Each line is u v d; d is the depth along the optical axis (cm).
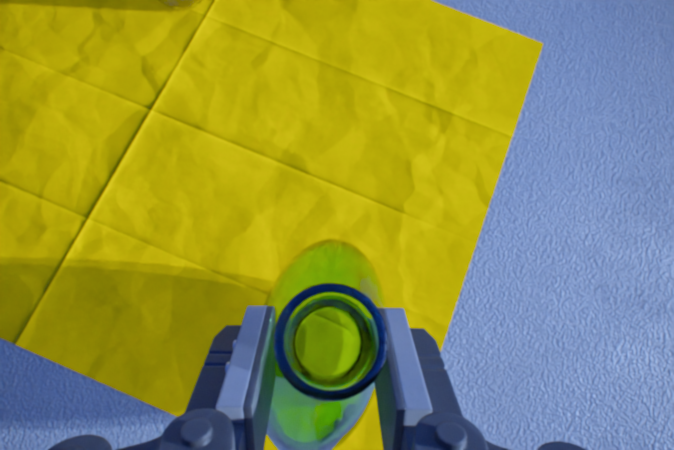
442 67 28.0
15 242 23.9
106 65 26.8
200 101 26.5
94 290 23.5
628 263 25.6
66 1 27.7
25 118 25.7
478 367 23.7
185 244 24.4
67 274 23.7
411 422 8.2
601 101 28.1
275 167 25.8
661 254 25.8
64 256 23.9
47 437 21.7
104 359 22.7
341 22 28.4
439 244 25.2
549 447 7.2
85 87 26.4
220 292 23.9
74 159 25.2
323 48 27.9
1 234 24.0
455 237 25.4
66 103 26.0
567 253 25.5
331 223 25.2
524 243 25.5
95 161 25.3
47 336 22.8
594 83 28.4
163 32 27.5
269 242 24.7
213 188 25.3
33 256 23.8
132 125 25.9
